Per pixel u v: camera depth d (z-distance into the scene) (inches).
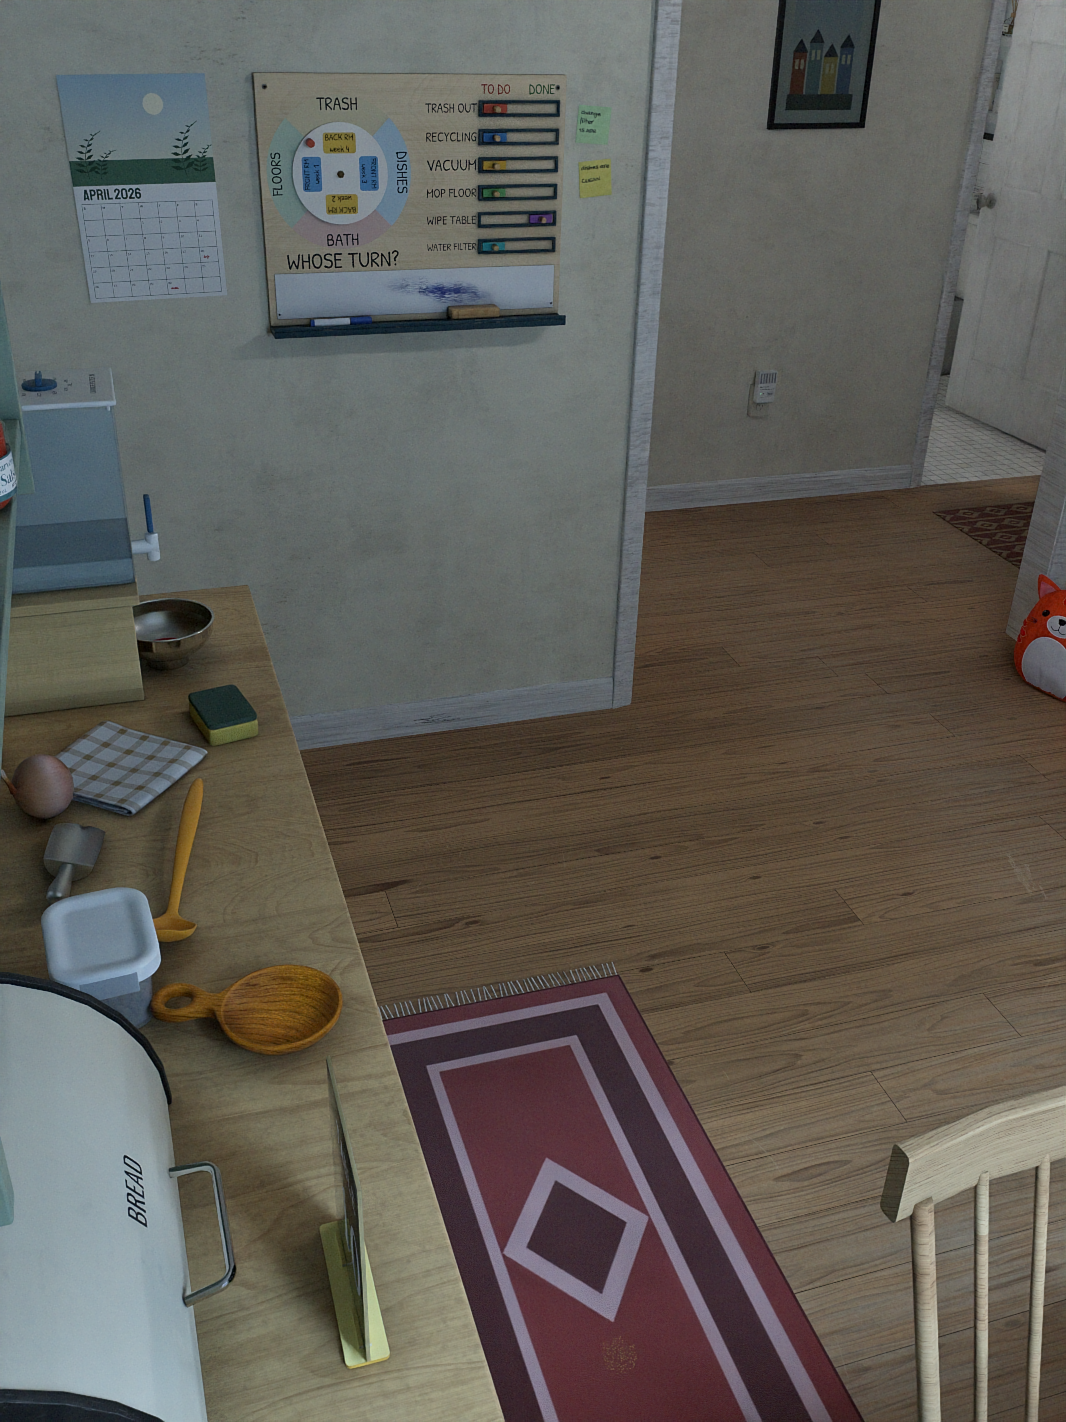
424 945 108.87
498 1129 91.80
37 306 108.00
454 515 128.15
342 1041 48.73
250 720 66.69
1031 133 216.43
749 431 195.13
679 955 108.71
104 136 103.50
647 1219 85.61
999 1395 75.95
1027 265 221.54
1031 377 225.49
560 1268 82.22
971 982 106.85
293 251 111.39
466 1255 82.85
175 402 115.01
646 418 128.97
